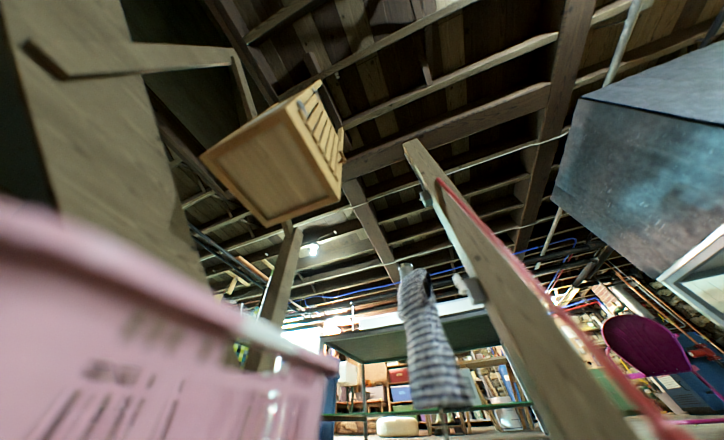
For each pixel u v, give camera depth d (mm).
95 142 537
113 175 557
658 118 1003
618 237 1443
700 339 2392
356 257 3377
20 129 652
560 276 3658
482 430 2860
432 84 1517
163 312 202
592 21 1233
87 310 154
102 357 155
